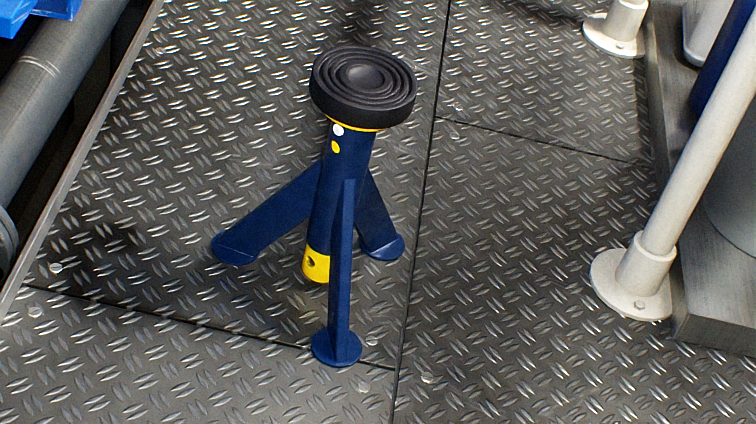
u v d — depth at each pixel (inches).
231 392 47.43
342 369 49.52
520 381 51.06
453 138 63.26
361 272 54.11
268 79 63.87
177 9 67.16
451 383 50.17
